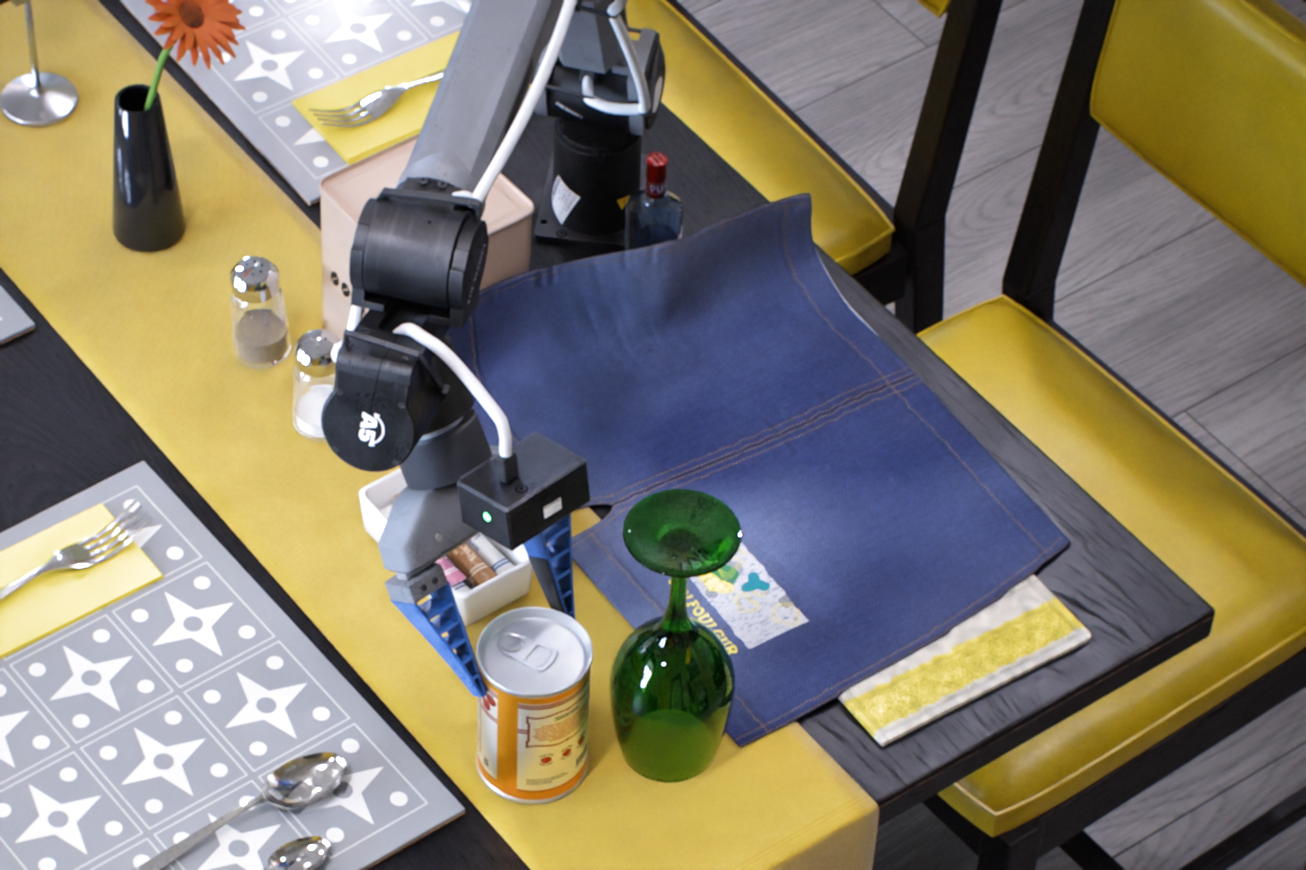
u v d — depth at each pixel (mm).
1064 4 4048
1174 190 3856
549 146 2780
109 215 2728
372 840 2350
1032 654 2453
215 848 2345
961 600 2480
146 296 2673
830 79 3966
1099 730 2801
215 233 2715
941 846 3300
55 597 2477
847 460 2561
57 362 2631
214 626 2465
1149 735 2825
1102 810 2854
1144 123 2917
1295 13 4039
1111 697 2813
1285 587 2885
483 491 2201
